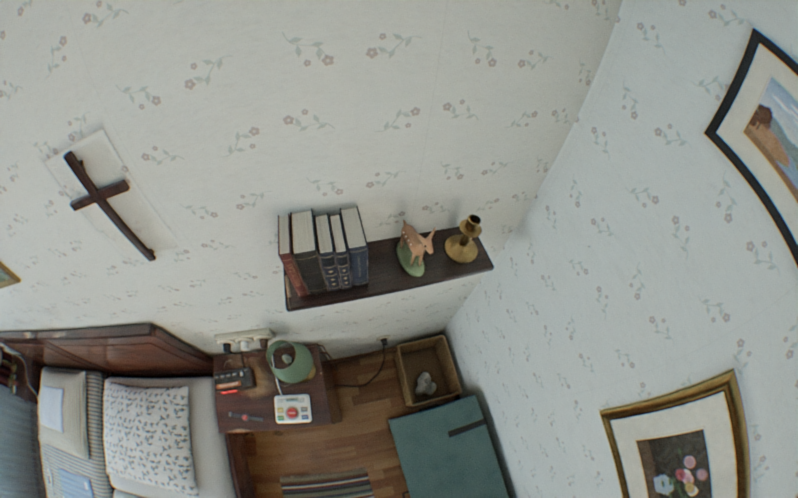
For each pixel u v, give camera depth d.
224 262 0.621
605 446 0.444
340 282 0.625
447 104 0.425
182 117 0.316
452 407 1.141
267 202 0.508
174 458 0.761
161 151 0.344
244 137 0.383
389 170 0.523
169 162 0.366
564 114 0.480
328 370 1.403
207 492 0.758
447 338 1.646
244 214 0.516
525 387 0.852
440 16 0.294
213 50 0.258
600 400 0.496
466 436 1.051
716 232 0.222
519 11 0.290
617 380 0.450
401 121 0.437
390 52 0.332
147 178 0.370
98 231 0.405
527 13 0.293
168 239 0.502
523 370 0.865
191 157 0.376
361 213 0.606
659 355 0.341
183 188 0.417
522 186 0.661
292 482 1.200
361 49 0.319
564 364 0.650
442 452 1.007
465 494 0.870
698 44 0.149
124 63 0.209
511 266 0.890
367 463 1.324
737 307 0.176
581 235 0.563
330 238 0.512
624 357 0.437
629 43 0.284
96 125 0.251
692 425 0.209
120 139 0.292
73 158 0.251
